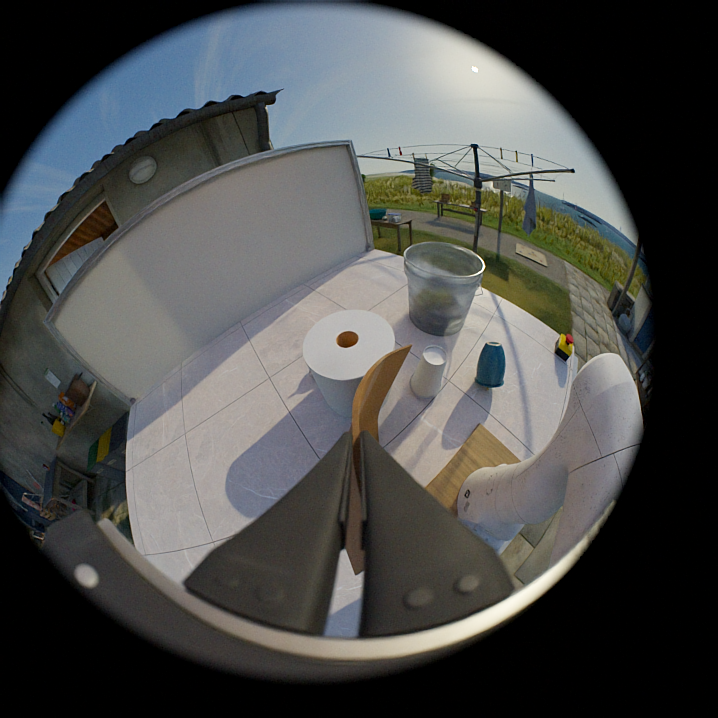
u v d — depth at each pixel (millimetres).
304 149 628
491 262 1959
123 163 456
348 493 51
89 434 1052
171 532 304
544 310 1139
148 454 537
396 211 4808
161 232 557
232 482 426
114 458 1007
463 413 382
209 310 861
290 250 922
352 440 100
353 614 112
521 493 93
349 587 176
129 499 382
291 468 428
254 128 778
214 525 332
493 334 489
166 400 732
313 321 804
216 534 311
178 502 387
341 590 173
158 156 585
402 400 471
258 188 669
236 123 696
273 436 505
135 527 291
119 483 1140
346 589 173
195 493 409
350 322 437
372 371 191
